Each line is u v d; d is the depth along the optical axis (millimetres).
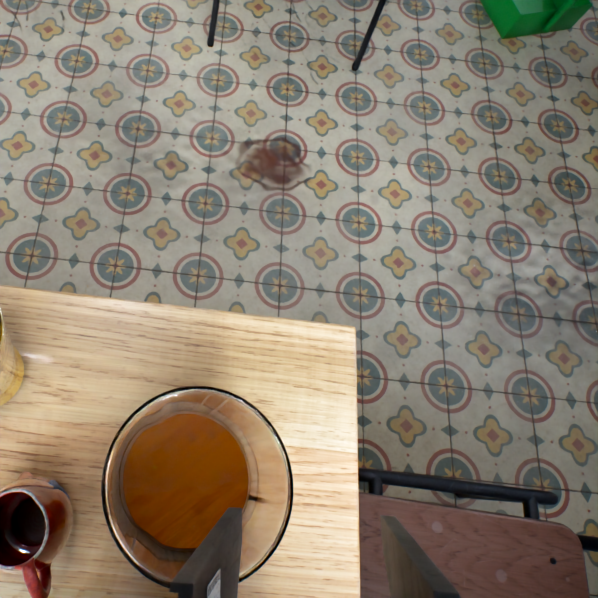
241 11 1546
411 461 1119
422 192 1368
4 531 343
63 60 1429
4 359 306
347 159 1386
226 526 147
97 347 411
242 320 429
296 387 413
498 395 1187
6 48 1428
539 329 1254
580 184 1418
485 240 1331
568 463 1144
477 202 1371
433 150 1420
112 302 426
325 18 1563
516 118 1484
